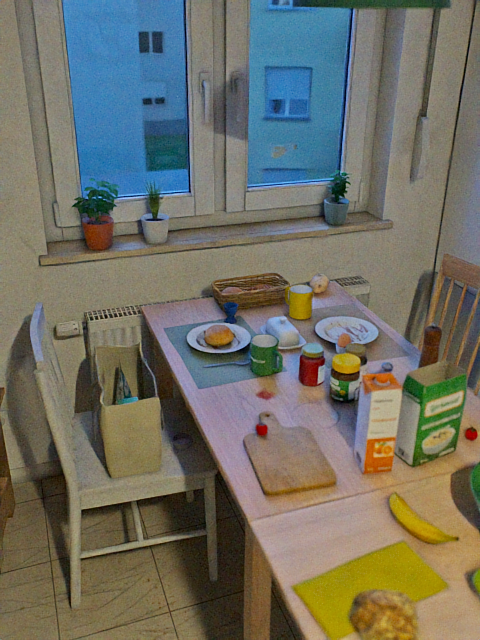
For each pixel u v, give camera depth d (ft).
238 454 5.109
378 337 6.890
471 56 7.932
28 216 7.134
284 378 6.136
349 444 5.241
